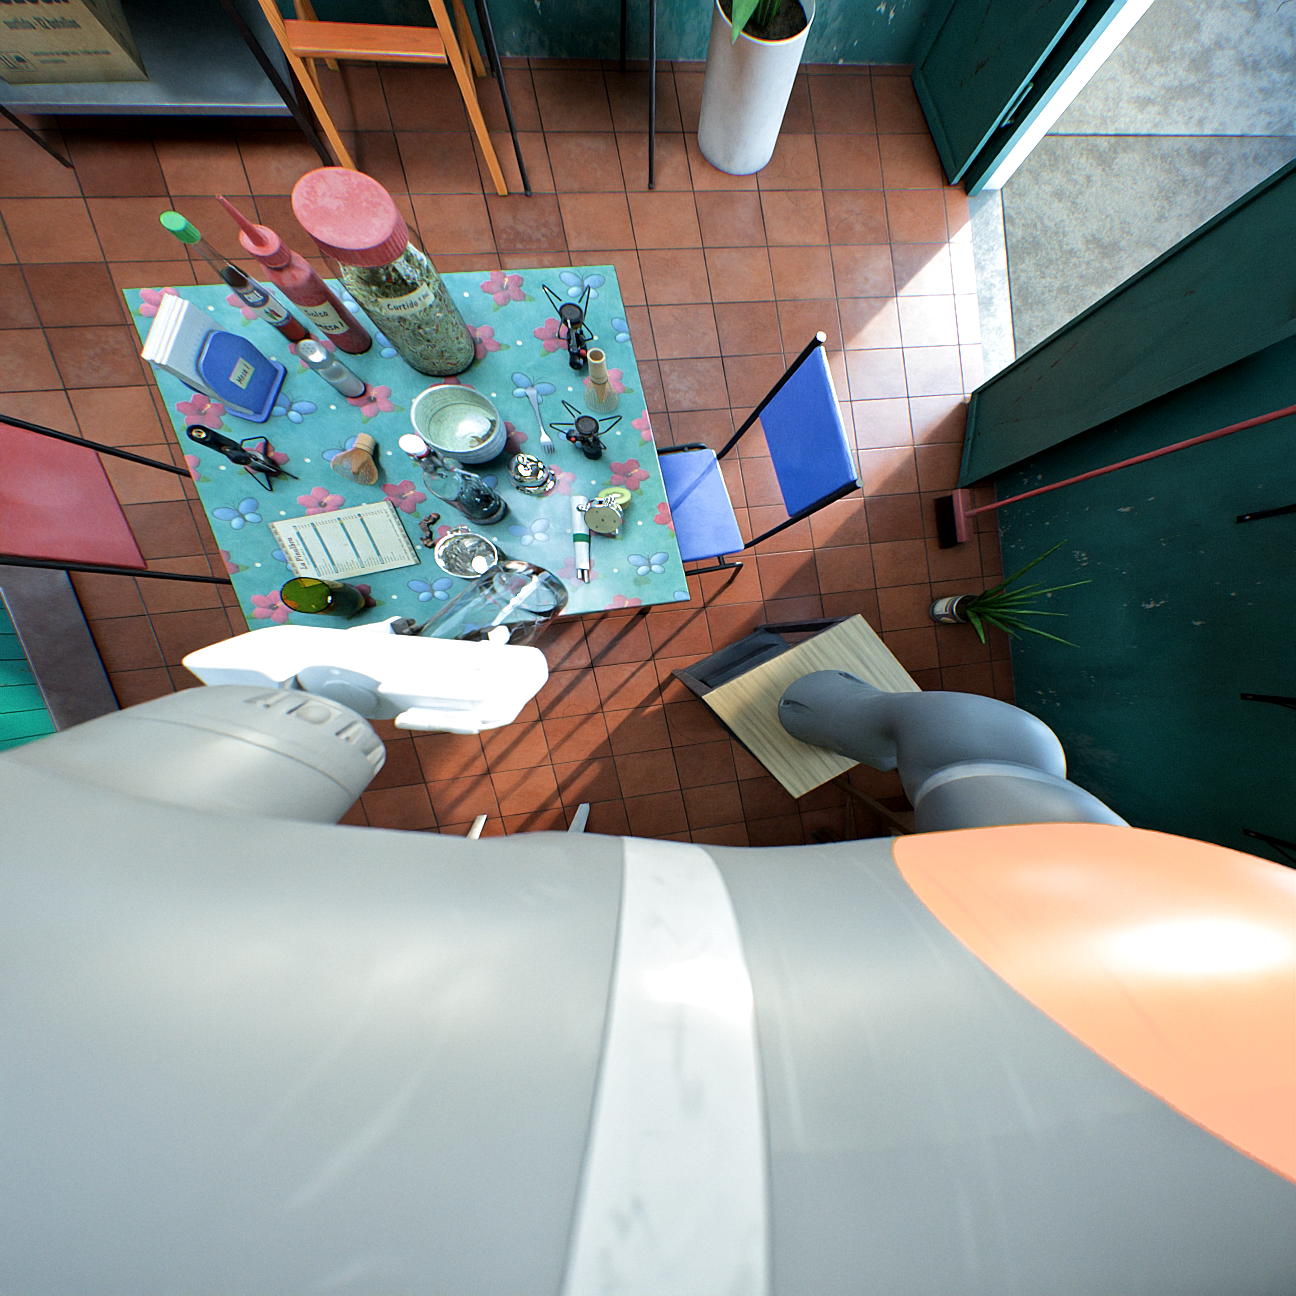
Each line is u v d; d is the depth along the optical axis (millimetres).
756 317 1380
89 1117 50
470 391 562
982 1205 65
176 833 80
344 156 1130
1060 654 1430
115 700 1281
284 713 155
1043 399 1210
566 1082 70
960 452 1509
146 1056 55
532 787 1468
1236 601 992
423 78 1207
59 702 1157
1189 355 893
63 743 119
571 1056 72
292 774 144
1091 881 110
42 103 1012
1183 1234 64
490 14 1139
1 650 1076
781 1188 64
